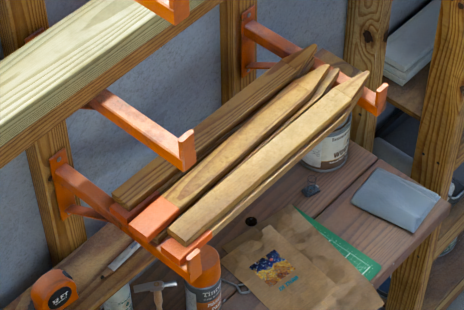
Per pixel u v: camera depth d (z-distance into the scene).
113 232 1.947
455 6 2.091
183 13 1.233
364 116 2.509
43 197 1.790
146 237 1.615
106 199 1.703
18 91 1.392
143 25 1.473
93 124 1.838
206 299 1.994
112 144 1.915
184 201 1.656
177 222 1.630
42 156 1.706
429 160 2.435
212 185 1.694
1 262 1.843
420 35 2.521
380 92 1.799
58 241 1.873
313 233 2.220
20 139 1.406
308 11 2.207
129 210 1.662
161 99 1.960
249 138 1.736
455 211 2.706
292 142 1.730
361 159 2.350
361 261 2.175
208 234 1.637
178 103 2.012
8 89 1.394
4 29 1.510
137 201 1.666
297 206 2.270
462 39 2.132
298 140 1.732
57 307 1.822
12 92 1.391
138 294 2.134
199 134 1.743
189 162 1.429
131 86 1.865
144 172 1.694
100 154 1.903
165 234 1.648
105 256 1.913
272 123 1.756
